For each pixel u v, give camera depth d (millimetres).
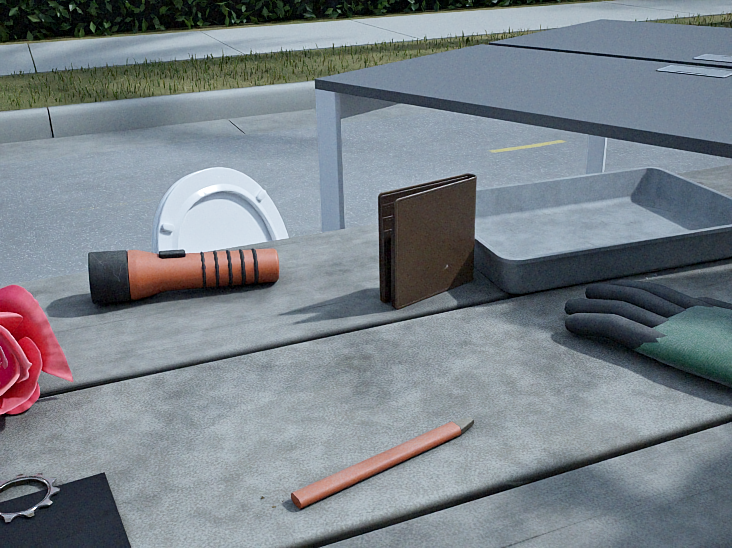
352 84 1961
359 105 2126
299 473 522
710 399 589
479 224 913
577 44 2451
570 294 754
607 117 1594
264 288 780
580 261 753
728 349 599
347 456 537
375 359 653
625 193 971
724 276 782
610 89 1837
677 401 587
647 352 628
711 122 1538
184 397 608
